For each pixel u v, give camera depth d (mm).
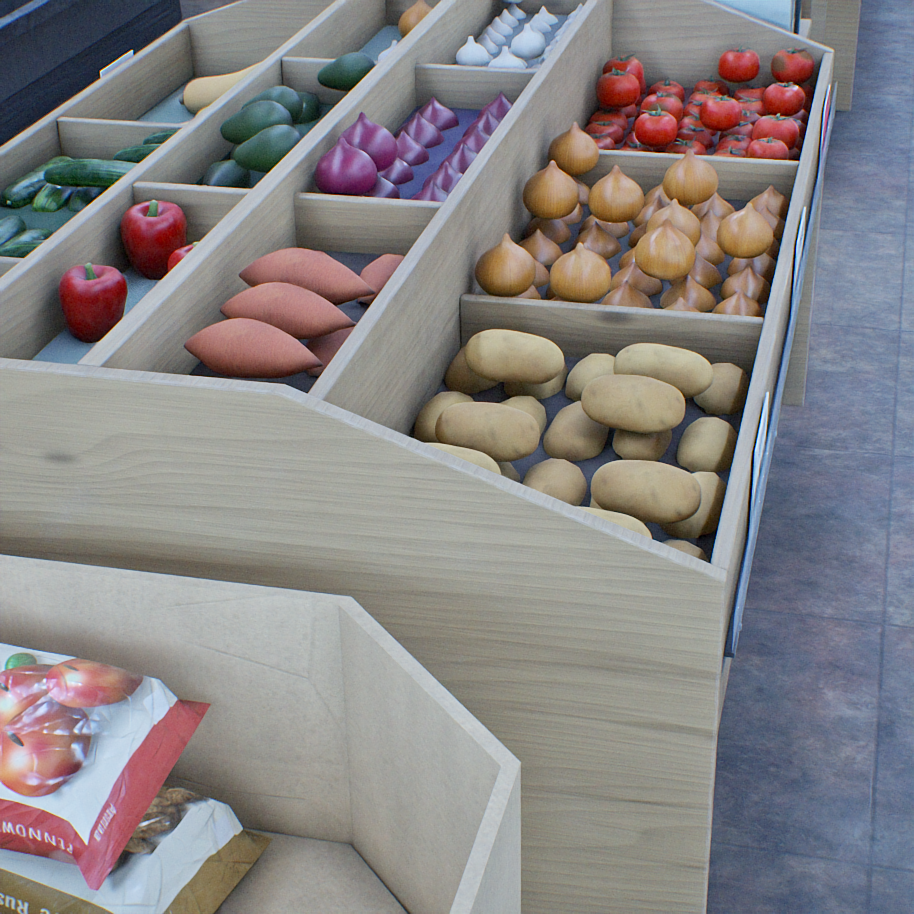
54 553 1769
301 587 1713
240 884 1667
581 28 2861
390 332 1889
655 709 1679
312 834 1723
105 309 2013
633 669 1663
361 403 1806
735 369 2087
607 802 1747
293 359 1771
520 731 1731
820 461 3452
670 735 1689
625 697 1681
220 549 1715
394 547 1664
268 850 1708
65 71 5676
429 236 2034
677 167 2486
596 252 2452
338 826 1709
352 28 3075
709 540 1795
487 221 2309
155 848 1552
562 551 1620
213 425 1648
